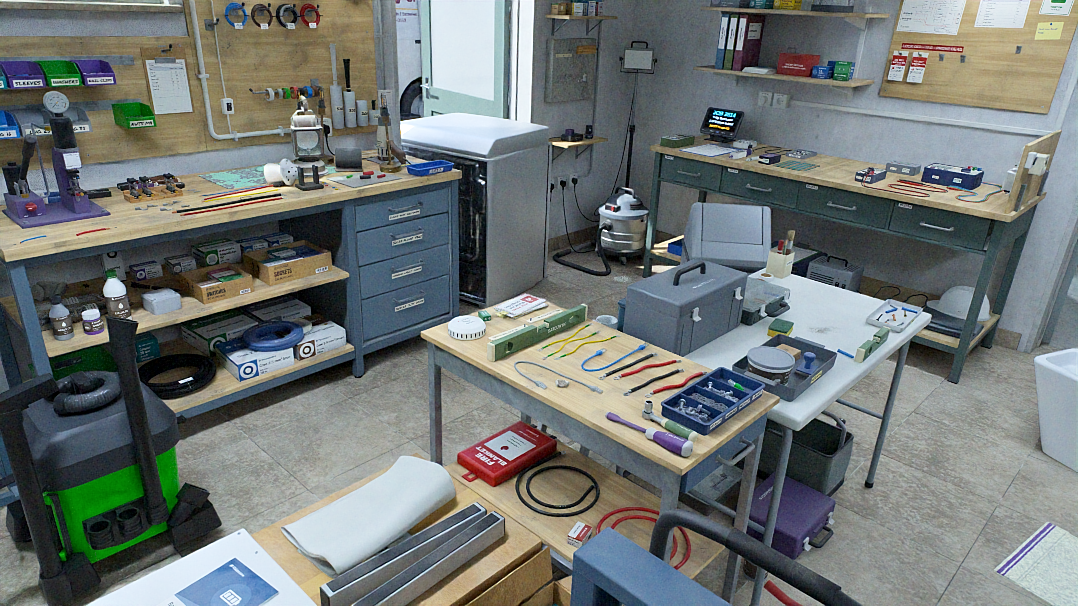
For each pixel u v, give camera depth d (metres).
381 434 2.981
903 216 3.544
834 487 2.716
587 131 4.852
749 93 4.620
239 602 1.388
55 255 2.349
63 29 2.735
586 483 2.228
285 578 1.454
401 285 3.423
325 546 1.743
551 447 2.344
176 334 3.381
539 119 4.682
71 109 2.798
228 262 3.044
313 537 1.782
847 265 4.008
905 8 3.890
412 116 8.042
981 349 3.951
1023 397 3.485
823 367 2.038
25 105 2.702
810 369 2.070
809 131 4.420
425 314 3.590
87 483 2.088
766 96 4.505
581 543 1.956
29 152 2.288
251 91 3.216
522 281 4.353
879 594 2.290
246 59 3.220
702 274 2.265
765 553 0.981
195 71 3.085
